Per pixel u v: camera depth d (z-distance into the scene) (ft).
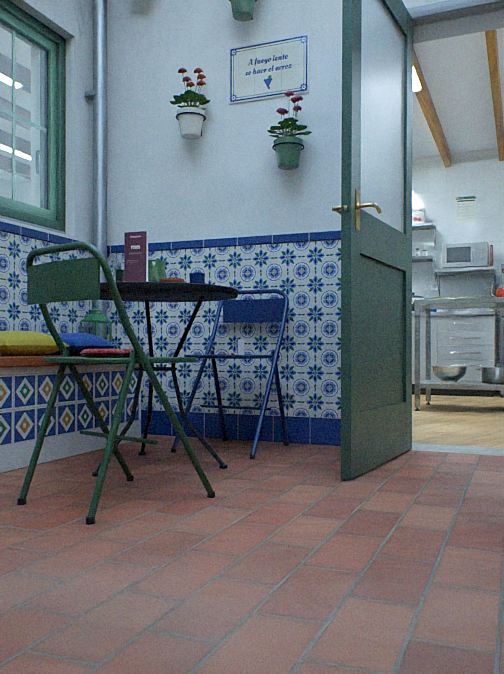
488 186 24.129
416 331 17.032
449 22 10.481
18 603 4.123
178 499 6.935
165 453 9.970
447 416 15.674
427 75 17.658
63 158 11.974
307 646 3.533
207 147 11.833
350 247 7.922
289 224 11.224
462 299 16.601
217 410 11.657
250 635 3.664
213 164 11.784
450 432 12.648
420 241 25.018
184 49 12.034
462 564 4.891
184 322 11.929
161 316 12.112
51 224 11.660
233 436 11.526
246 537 5.548
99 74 12.121
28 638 3.630
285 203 11.256
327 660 3.378
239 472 8.454
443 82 18.133
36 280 6.647
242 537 5.548
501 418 15.290
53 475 8.239
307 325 11.045
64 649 3.497
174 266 12.022
